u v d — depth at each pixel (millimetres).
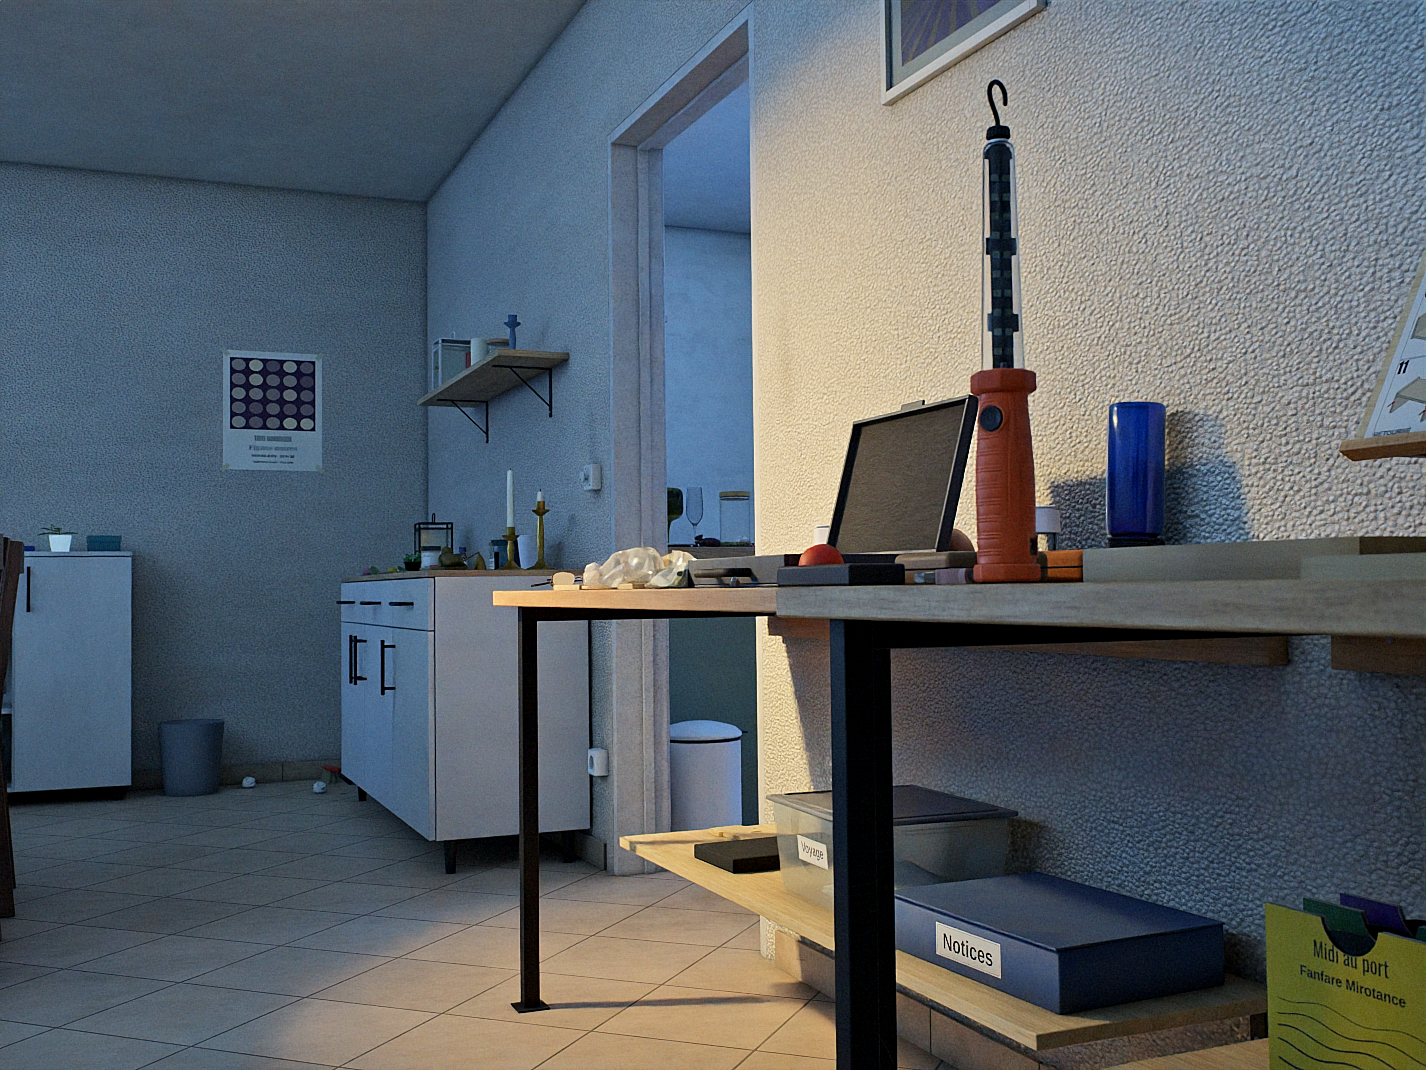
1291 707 1636
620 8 3819
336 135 5266
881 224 2515
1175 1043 1813
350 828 4647
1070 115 2018
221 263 5838
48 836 4563
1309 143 1614
